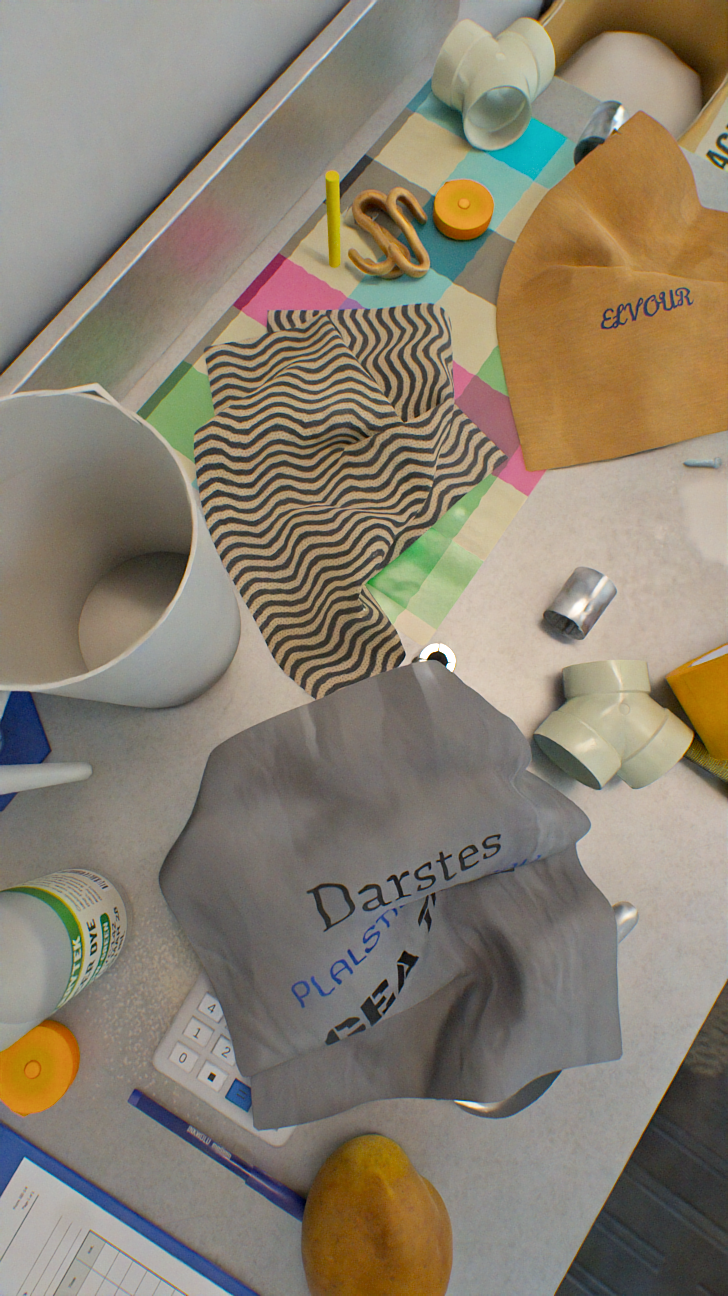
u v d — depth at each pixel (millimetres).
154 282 472
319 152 546
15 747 461
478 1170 415
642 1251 1146
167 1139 417
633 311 507
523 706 476
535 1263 405
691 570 498
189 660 370
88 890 399
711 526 505
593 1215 411
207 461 489
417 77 591
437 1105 423
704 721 416
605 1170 416
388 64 555
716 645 487
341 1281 345
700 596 494
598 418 519
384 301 541
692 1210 1160
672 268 550
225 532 497
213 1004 417
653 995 437
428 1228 356
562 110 585
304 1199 406
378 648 475
